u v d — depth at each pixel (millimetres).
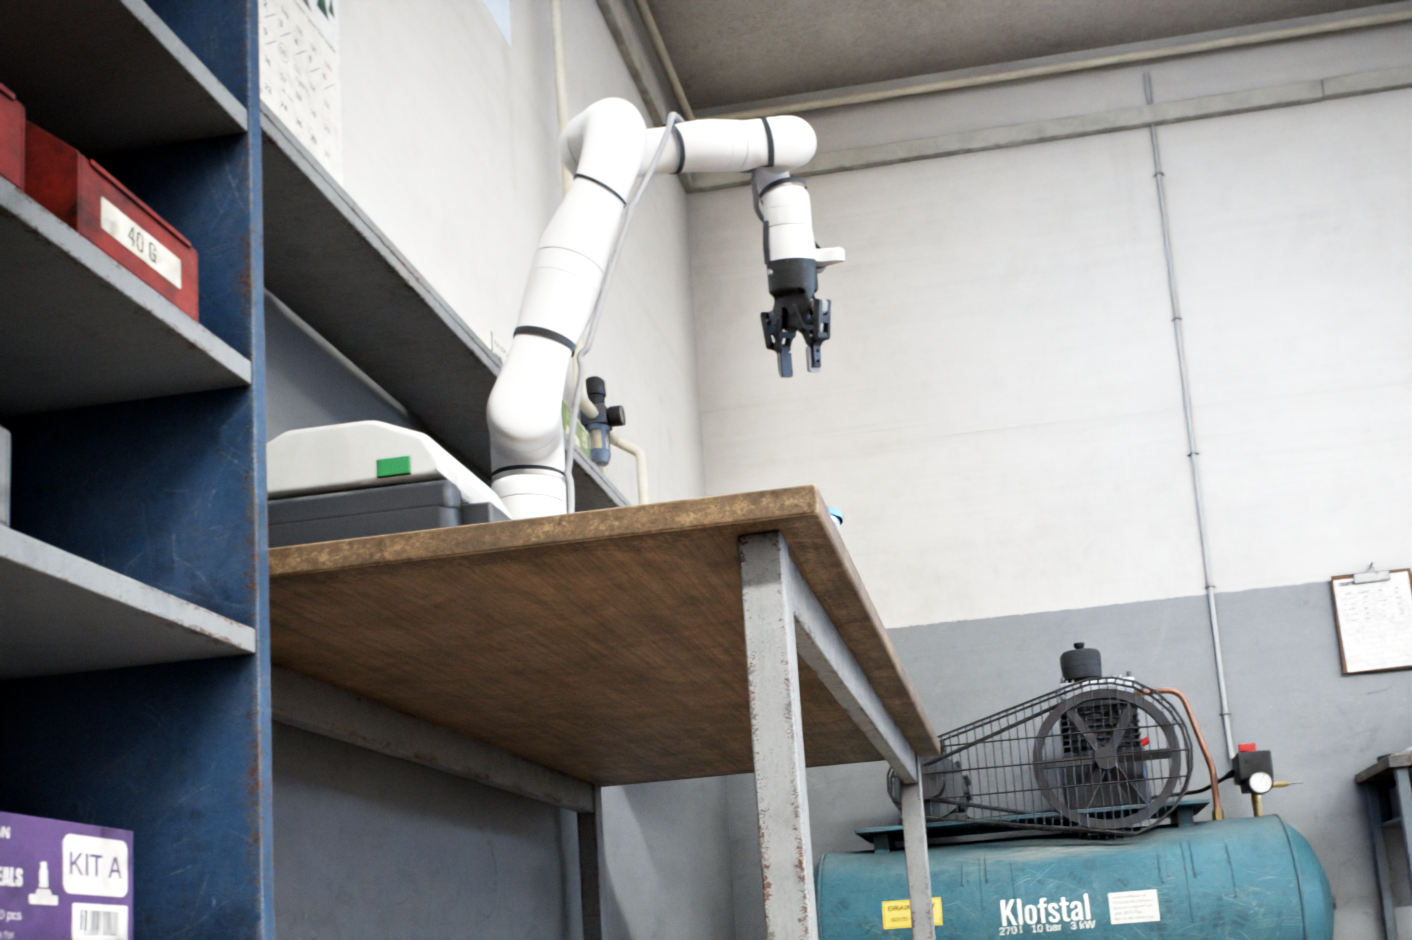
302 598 1335
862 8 4162
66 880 940
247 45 1265
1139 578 4169
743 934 4174
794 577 1325
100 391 1206
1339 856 3978
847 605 1514
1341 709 4035
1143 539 4184
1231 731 4068
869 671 1862
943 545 4264
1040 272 4347
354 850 1871
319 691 1668
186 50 1165
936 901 3516
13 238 963
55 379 1177
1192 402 4224
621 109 1796
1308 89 4285
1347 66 4310
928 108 4477
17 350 1122
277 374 1794
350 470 1364
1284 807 4017
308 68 1960
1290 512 4137
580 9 3461
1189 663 4113
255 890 1148
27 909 899
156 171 1259
